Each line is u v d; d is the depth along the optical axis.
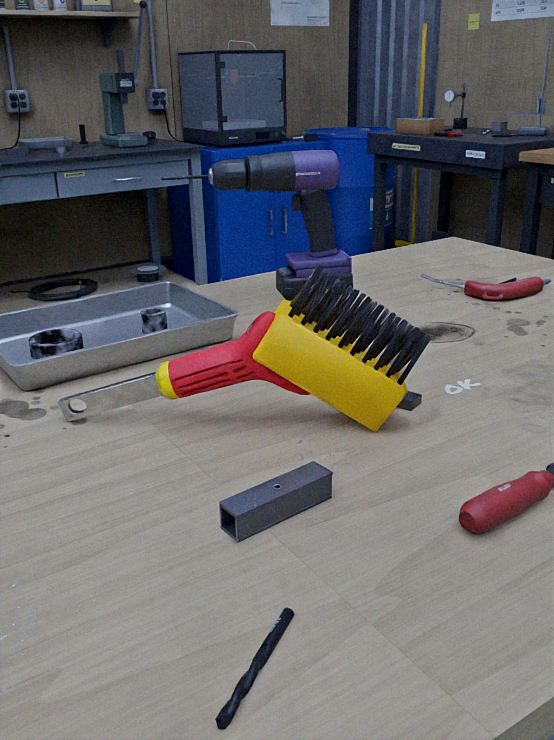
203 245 3.680
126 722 0.410
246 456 0.688
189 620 0.485
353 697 0.423
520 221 3.871
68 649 0.463
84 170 3.243
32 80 3.643
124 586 0.518
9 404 0.806
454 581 0.515
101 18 3.685
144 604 0.500
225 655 0.455
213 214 3.793
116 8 3.755
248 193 3.821
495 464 0.664
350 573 0.526
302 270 1.135
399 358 0.708
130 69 3.893
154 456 0.692
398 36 4.532
